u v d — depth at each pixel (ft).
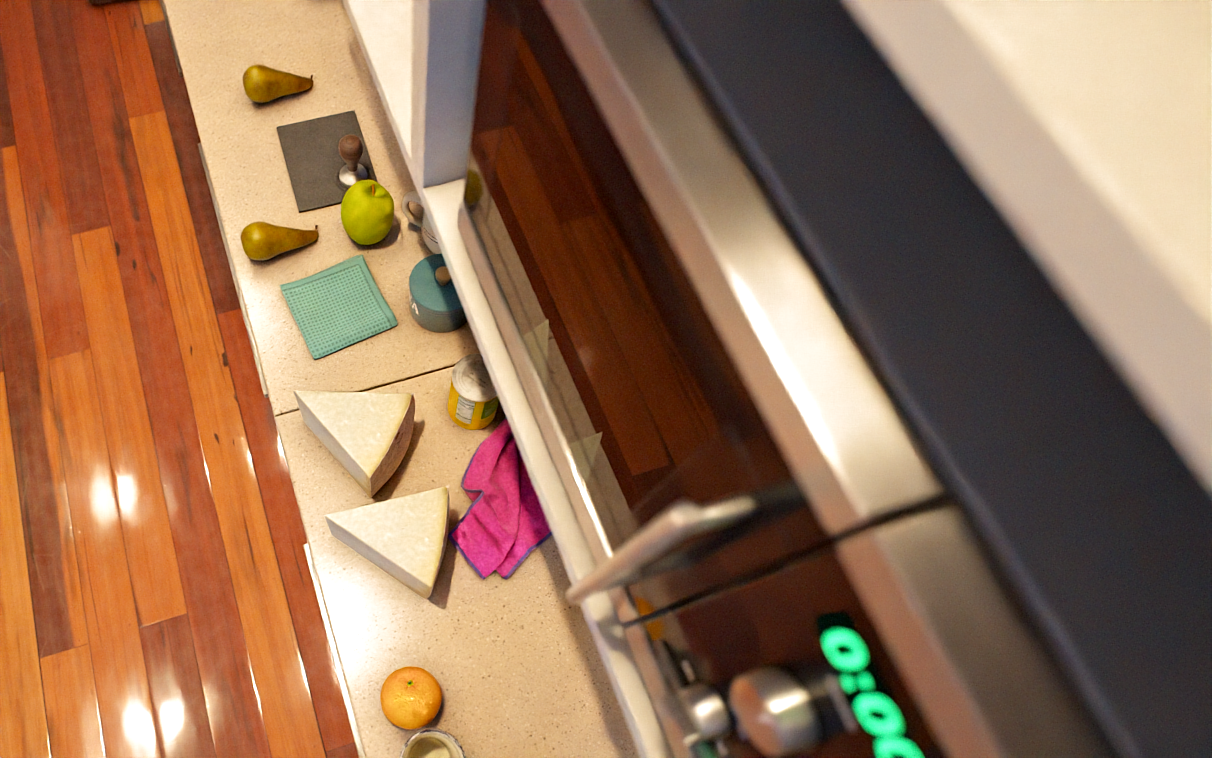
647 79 0.966
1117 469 0.759
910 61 0.555
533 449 1.802
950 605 0.713
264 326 3.632
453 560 3.195
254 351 4.010
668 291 1.016
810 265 0.857
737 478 0.979
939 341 0.816
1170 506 0.744
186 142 7.881
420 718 2.764
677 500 1.172
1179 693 0.679
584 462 1.550
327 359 3.562
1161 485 0.753
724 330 0.895
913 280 0.845
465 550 3.179
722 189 0.899
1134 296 0.454
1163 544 0.730
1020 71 0.487
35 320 7.087
